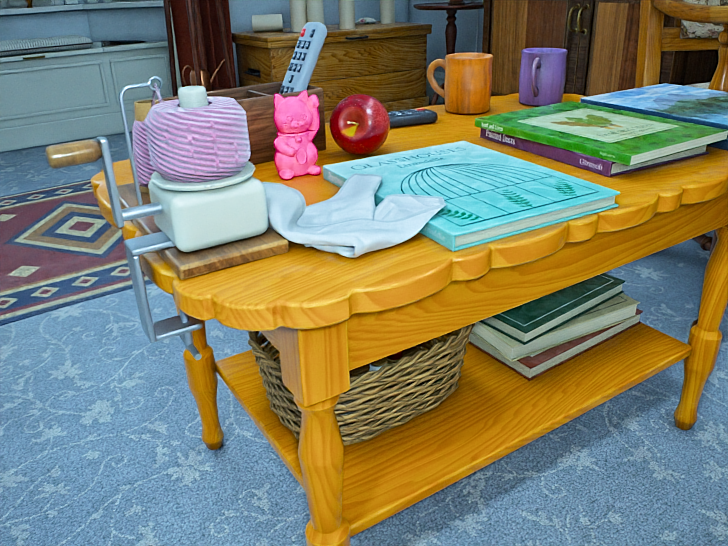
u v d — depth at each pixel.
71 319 1.481
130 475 1.005
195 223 0.516
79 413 1.154
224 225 0.531
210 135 0.497
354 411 0.822
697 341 0.982
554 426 0.847
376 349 0.593
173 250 0.536
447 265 0.527
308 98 0.743
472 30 3.348
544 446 1.039
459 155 0.768
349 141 0.804
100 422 1.129
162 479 0.995
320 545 0.641
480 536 0.876
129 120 3.300
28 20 3.236
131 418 1.138
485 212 0.585
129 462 1.033
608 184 0.701
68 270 1.725
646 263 1.665
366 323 0.575
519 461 1.009
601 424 1.084
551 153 0.796
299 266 0.527
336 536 0.645
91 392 1.213
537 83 1.088
